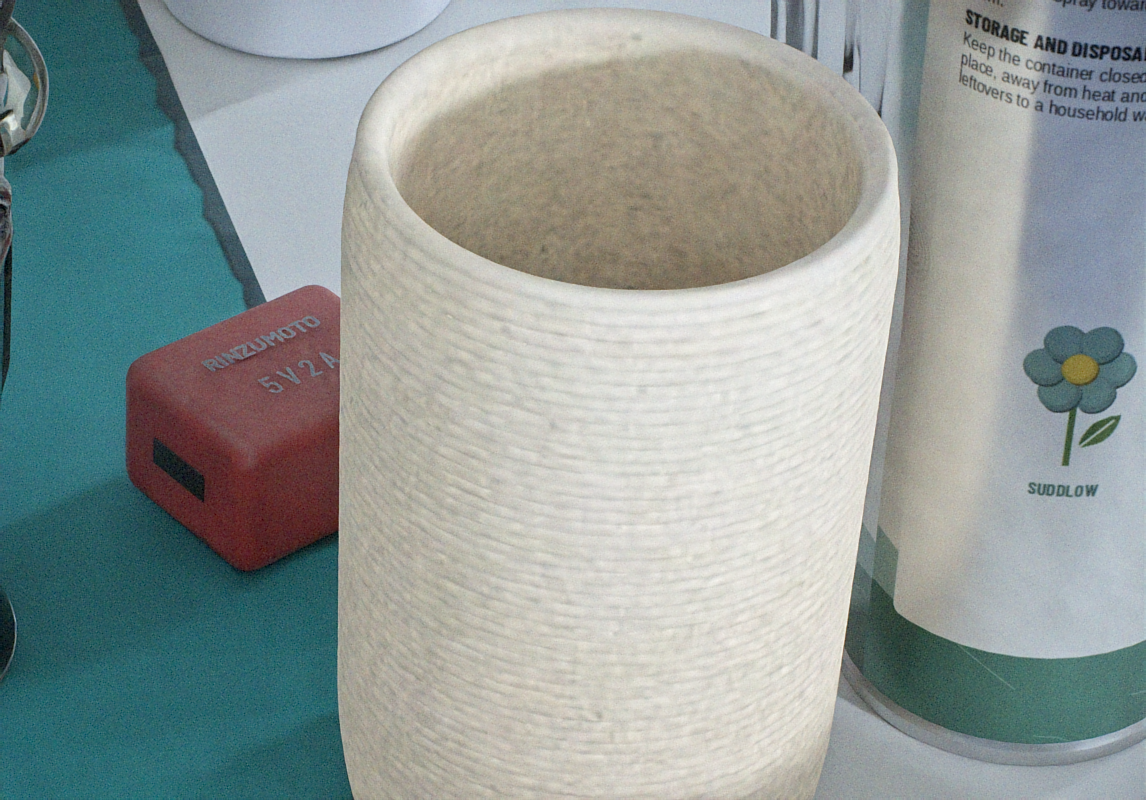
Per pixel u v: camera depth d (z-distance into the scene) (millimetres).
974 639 498
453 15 682
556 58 462
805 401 425
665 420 417
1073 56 434
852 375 431
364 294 432
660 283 485
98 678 525
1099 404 467
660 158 472
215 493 534
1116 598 491
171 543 550
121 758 511
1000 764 511
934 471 484
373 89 660
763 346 415
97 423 575
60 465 566
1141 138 440
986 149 448
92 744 513
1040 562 486
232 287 606
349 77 664
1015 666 498
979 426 475
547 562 433
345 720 485
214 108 655
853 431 439
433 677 455
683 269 482
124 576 544
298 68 666
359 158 431
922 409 480
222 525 536
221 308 601
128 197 630
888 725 517
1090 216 448
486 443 425
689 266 481
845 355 427
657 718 450
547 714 449
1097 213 448
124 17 680
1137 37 430
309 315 554
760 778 467
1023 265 455
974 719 507
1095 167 443
